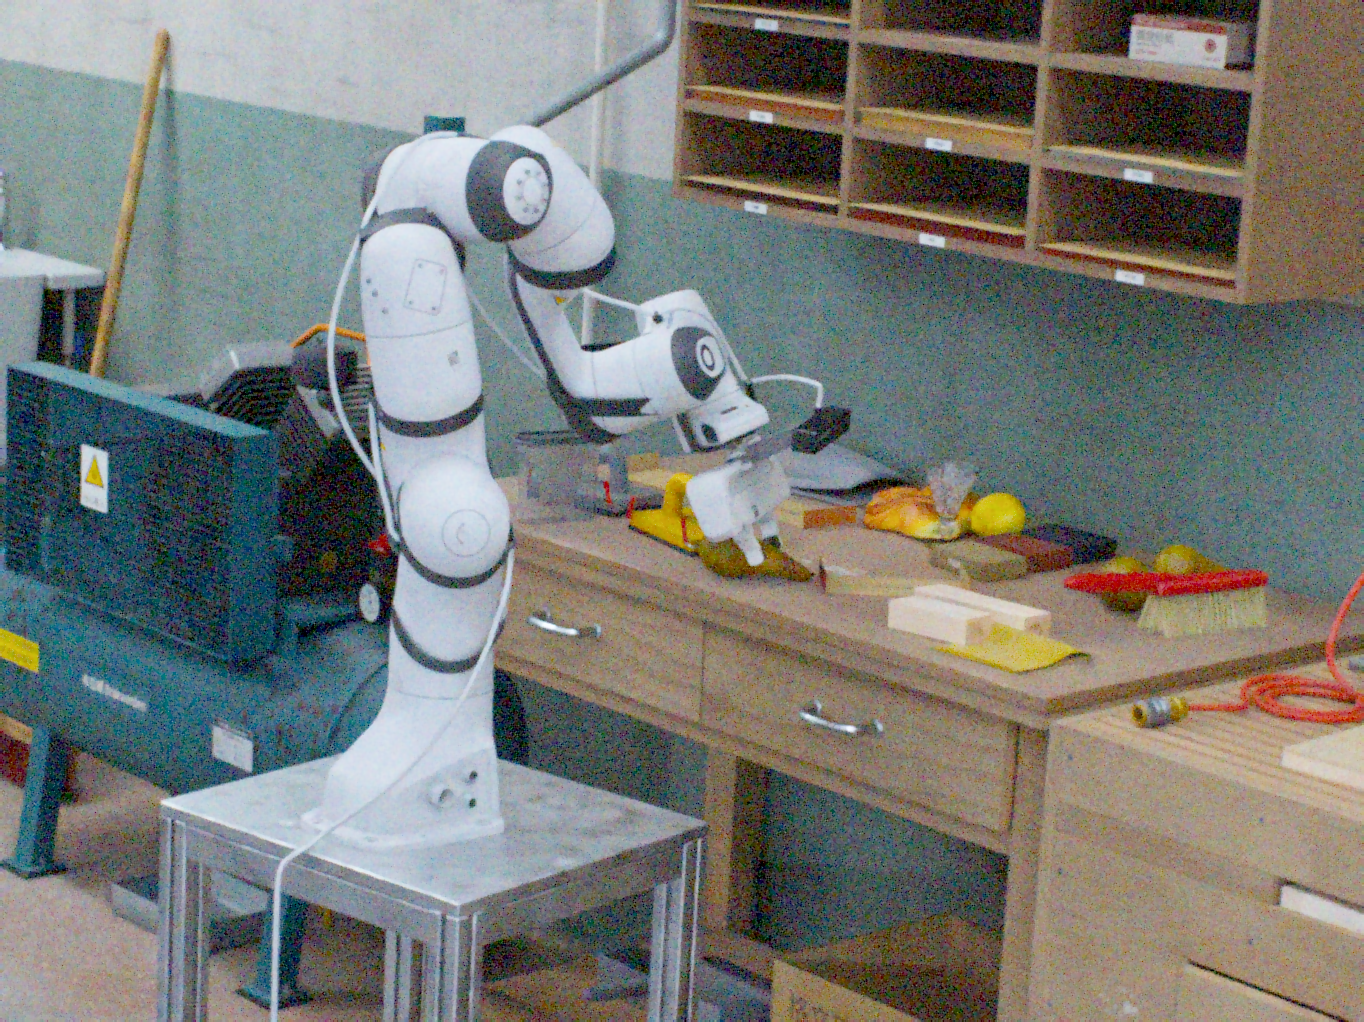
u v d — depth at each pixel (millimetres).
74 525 4871
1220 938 3097
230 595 4568
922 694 3502
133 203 5542
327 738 4505
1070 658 3471
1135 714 3228
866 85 3969
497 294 4929
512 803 3498
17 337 5670
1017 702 3348
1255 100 3501
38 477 5044
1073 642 3548
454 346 3300
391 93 5078
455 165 3299
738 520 3662
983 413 4195
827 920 4518
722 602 3676
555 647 3971
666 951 3489
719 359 3651
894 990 4038
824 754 3628
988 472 4199
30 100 5897
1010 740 3420
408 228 3287
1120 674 3424
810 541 3968
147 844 5355
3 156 5989
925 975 4072
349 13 5139
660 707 3833
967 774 3463
